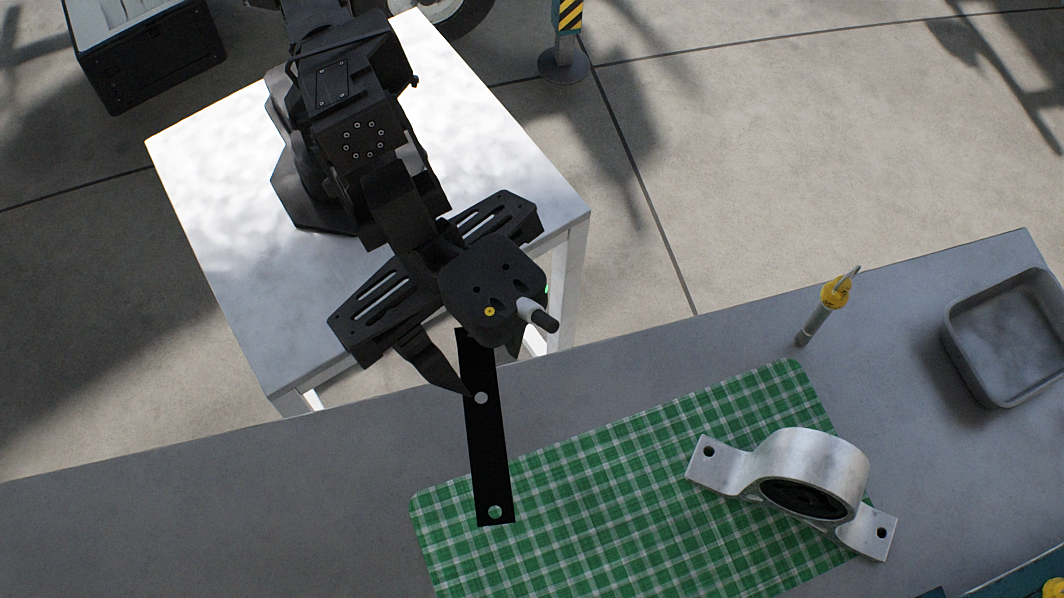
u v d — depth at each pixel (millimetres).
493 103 1092
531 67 2161
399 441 751
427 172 449
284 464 736
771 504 691
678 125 2077
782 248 1904
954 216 1972
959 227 1955
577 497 729
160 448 737
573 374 790
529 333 1551
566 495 730
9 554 672
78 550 681
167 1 1939
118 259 1839
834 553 706
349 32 463
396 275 491
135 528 697
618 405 775
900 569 700
